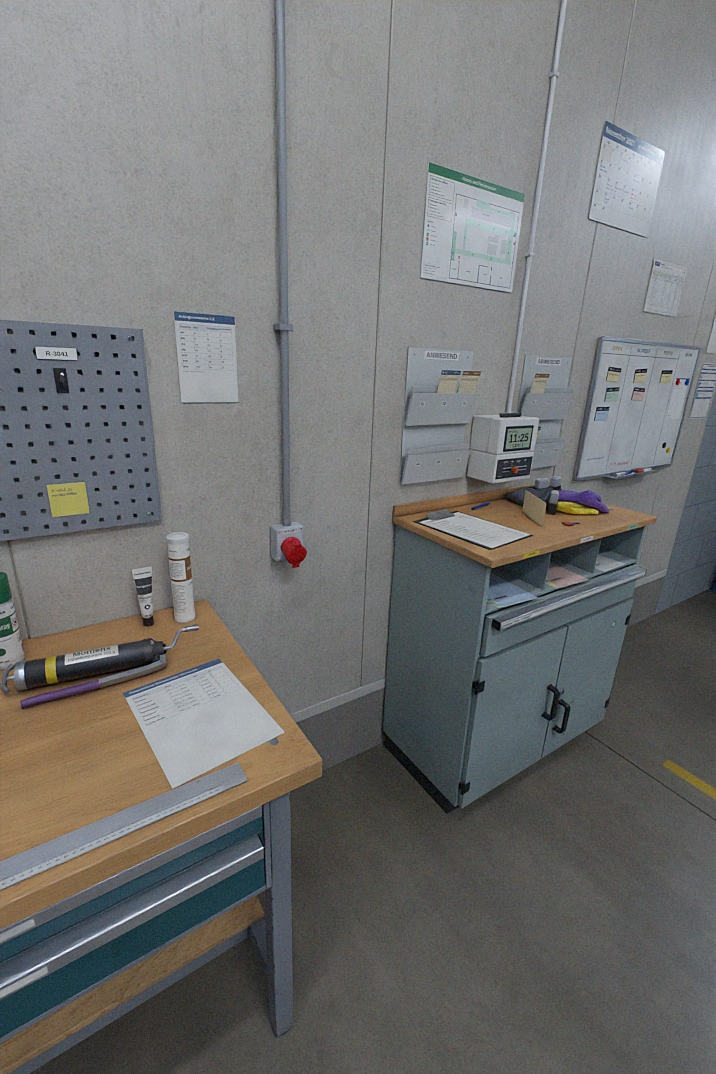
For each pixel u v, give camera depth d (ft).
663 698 7.859
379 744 6.676
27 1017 2.375
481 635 4.758
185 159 3.486
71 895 2.143
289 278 4.140
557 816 5.698
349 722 6.220
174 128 3.397
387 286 4.675
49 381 3.382
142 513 3.988
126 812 2.396
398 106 4.218
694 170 6.765
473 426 5.816
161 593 4.342
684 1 5.711
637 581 9.648
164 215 3.516
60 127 3.075
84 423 3.572
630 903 4.791
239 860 2.721
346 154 4.097
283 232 3.887
